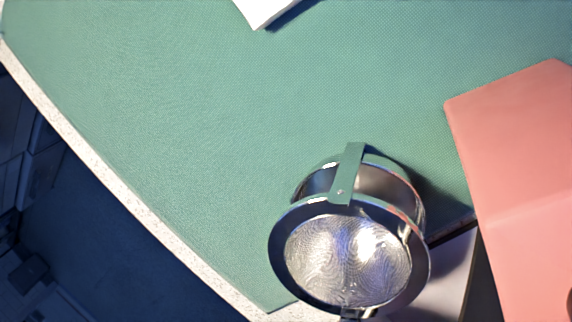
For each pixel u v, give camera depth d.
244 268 0.324
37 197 1.871
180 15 0.227
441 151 0.212
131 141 0.298
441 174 0.219
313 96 0.224
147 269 2.046
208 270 0.351
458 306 0.261
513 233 0.088
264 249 0.304
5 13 0.286
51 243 2.450
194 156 0.281
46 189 1.914
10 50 0.309
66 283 2.731
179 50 0.240
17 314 2.403
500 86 0.167
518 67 0.172
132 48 0.253
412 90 0.201
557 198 0.081
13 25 0.288
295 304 0.331
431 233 0.243
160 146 0.289
